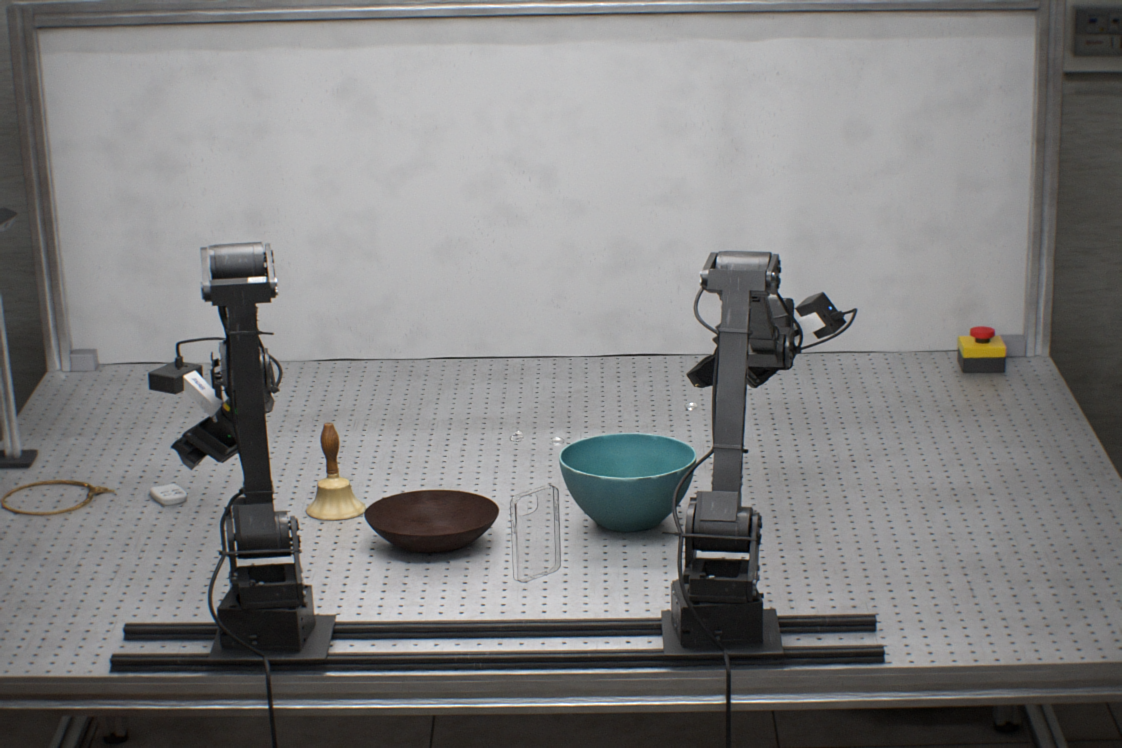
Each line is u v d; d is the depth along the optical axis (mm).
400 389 4064
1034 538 3383
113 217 4121
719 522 3005
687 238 4126
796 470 3662
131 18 3929
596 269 4152
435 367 4172
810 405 3944
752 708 3035
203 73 4015
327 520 3506
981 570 3280
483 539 3426
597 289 4167
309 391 4068
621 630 3104
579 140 4058
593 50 3994
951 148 4056
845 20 3969
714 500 3014
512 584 3272
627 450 3525
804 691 3025
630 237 4132
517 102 4035
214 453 3467
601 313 4186
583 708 3037
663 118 4045
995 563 3302
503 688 3015
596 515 3417
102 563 3365
